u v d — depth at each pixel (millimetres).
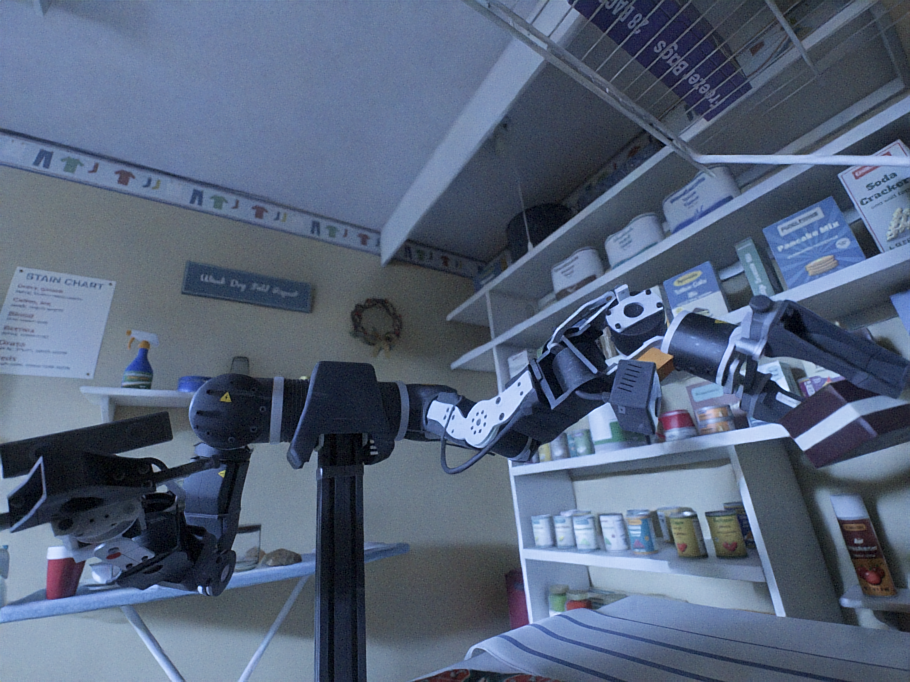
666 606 524
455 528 1813
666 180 1316
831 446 259
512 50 1287
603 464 1646
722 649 374
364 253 2081
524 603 1654
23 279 1271
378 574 1563
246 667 1241
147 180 1605
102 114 1385
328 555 528
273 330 1680
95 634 1082
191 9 1119
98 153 1534
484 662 415
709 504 1301
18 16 1068
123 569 376
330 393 585
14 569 1039
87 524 284
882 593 862
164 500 444
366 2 1157
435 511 1790
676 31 404
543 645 437
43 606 835
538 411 427
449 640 1619
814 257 925
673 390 1454
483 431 477
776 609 838
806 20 1203
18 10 1054
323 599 507
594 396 396
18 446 317
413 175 1833
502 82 1316
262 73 1322
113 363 1334
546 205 1763
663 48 420
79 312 1328
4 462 310
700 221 1083
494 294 1943
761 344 281
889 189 787
